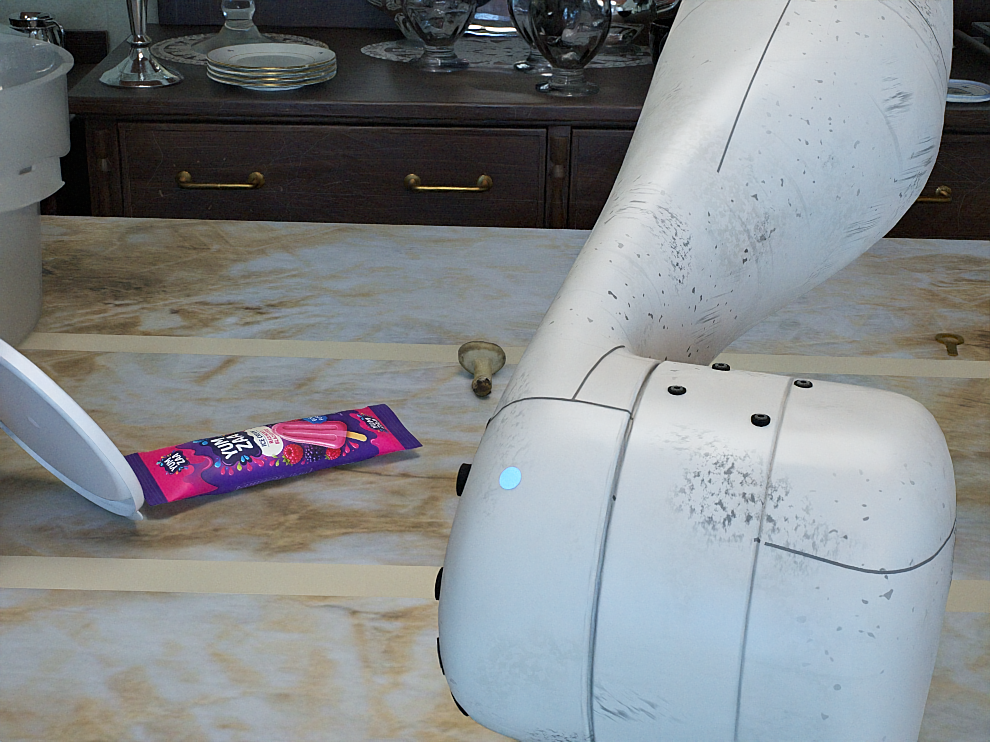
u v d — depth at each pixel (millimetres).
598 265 373
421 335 1307
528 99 1881
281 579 923
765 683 301
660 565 304
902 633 298
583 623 309
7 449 1082
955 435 1139
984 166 1932
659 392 326
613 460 314
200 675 827
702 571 302
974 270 1503
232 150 1895
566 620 310
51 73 2221
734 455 311
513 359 1260
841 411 319
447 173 1914
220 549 956
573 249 1538
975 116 1882
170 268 1456
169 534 972
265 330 1310
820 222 431
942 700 820
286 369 1230
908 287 1451
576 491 312
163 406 1157
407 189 1921
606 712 316
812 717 300
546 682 316
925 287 1452
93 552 949
